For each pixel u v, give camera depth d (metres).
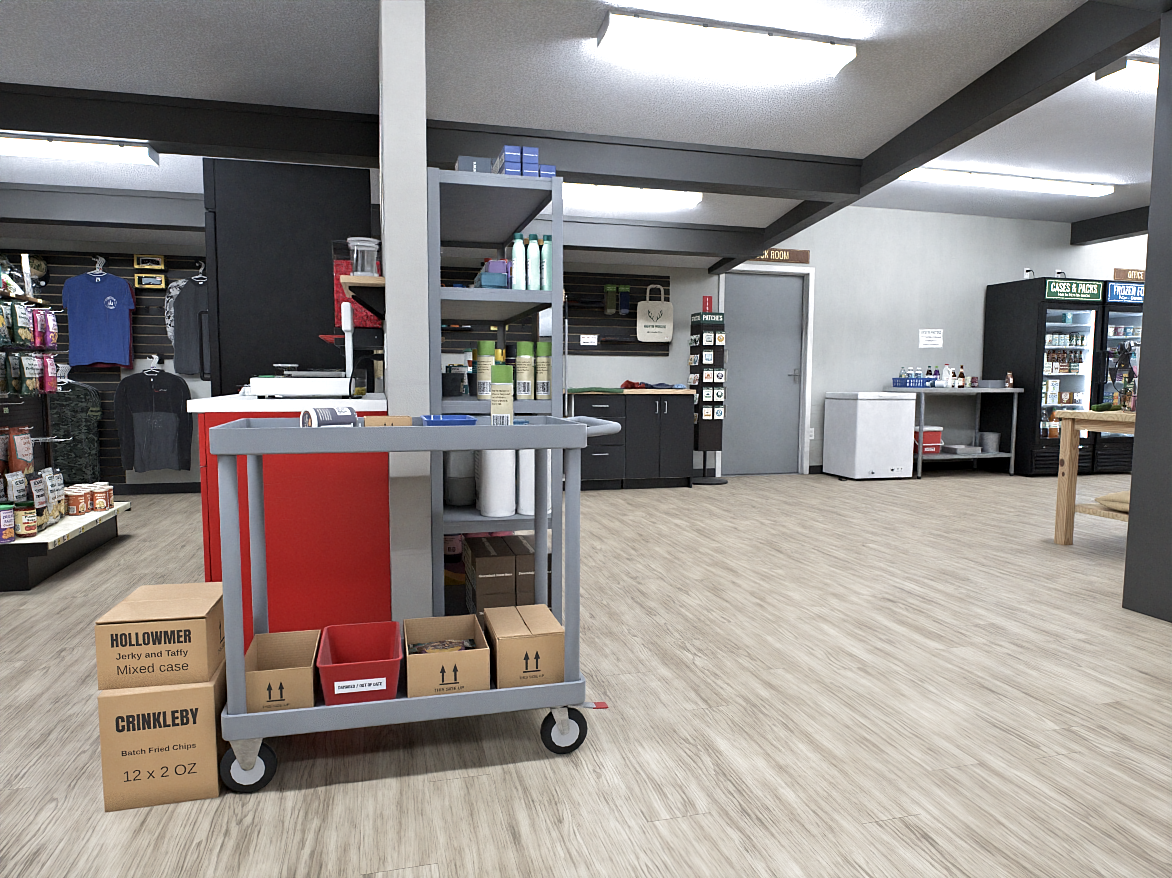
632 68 3.908
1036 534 4.923
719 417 7.153
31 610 3.206
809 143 4.838
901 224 8.042
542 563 2.327
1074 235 8.572
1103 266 8.782
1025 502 6.220
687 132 4.634
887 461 7.522
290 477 2.486
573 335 7.211
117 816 1.708
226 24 3.425
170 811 1.730
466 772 1.915
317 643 2.029
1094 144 5.754
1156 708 2.302
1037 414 7.726
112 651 1.729
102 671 1.728
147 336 6.279
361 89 4.017
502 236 3.378
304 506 2.506
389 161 2.243
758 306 7.784
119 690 1.731
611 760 1.980
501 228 3.197
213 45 3.579
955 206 7.859
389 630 2.196
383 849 1.598
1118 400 8.488
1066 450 4.563
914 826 1.690
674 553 4.339
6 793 1.796
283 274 3.762
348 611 2.572
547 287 2.499
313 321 3.817
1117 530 5.066
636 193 5.427
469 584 2.721
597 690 2.425
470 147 4.450
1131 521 3.281
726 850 1.602
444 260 6.862
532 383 2.523
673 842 1.629
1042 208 7.911
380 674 1.902
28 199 5.030
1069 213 8.134
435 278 2.361
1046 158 6.132
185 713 1.752
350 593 2.569
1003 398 8.131
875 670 2.602
